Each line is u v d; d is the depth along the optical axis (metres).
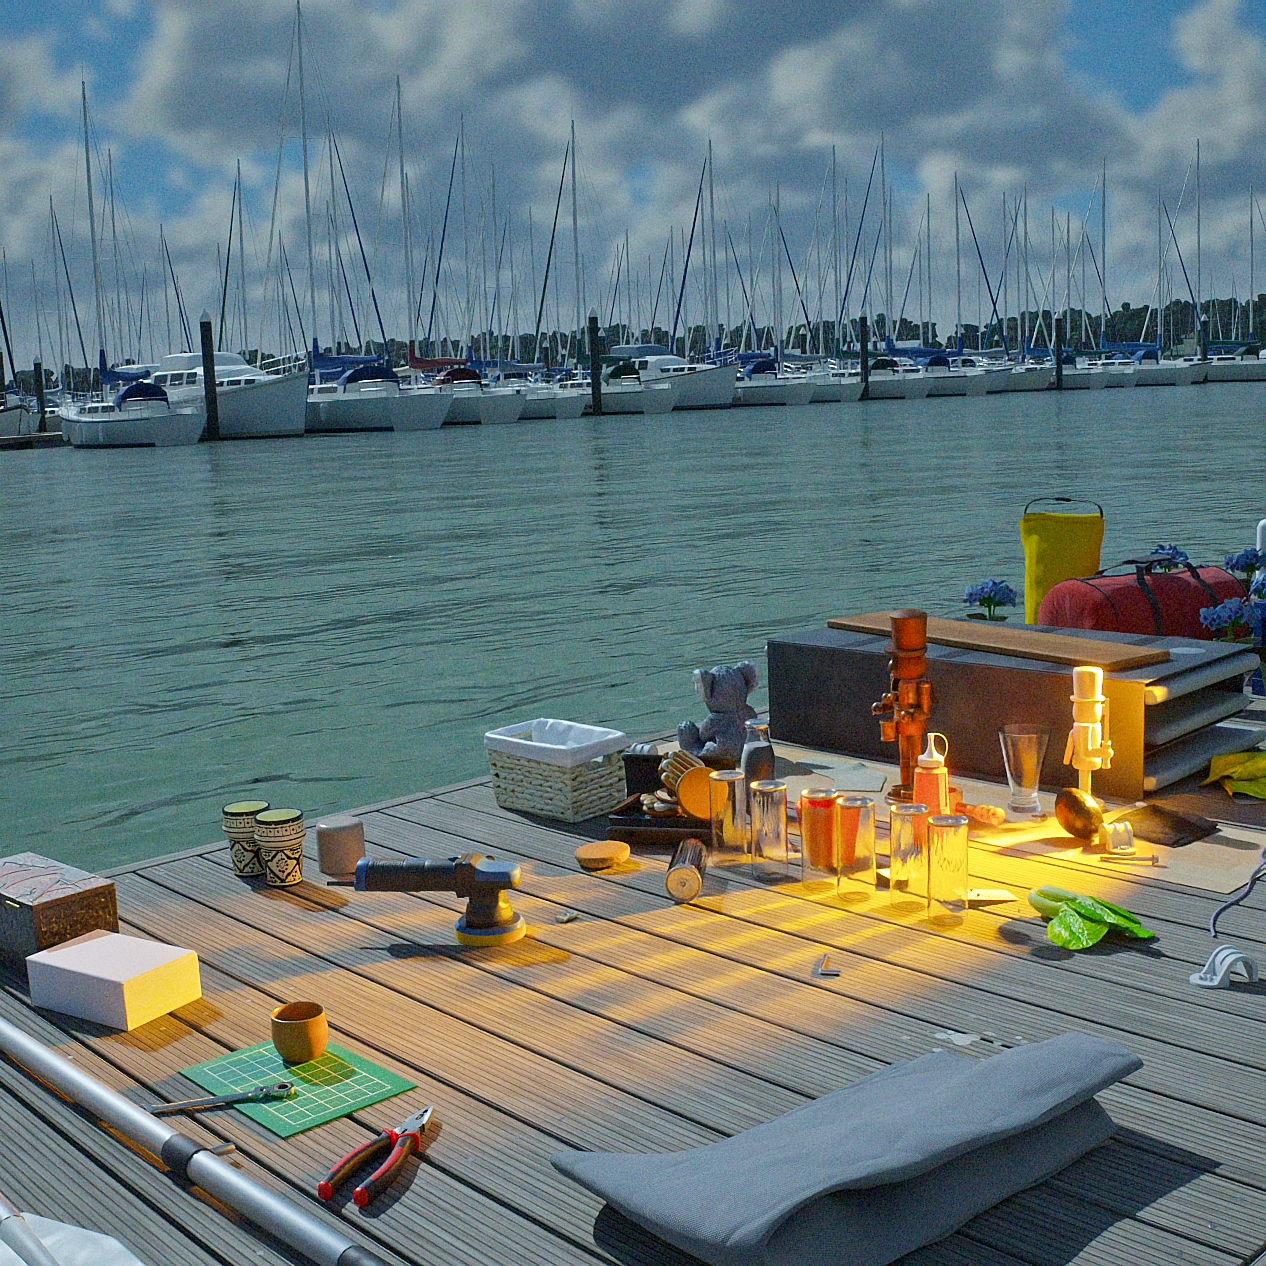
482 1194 1.534
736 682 3.217
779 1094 1.710
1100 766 2.722
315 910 2.395
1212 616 3.457
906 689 2.787
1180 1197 1.445
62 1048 1.901
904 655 2.767
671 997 1.999
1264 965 2.000
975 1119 1.446
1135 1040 1.798
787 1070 1.770
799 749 3.305
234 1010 2.007
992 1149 1.482
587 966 2.119
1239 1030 1.806
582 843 2.693
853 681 3.227
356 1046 1.883
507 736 2.954
